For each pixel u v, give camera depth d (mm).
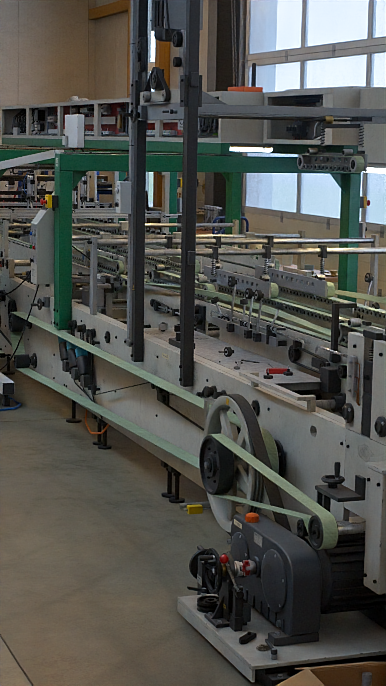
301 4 12905
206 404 5923
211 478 5522
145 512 6666
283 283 8194
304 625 4692
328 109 6768
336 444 5081
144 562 5880
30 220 13305
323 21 12481
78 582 5599
